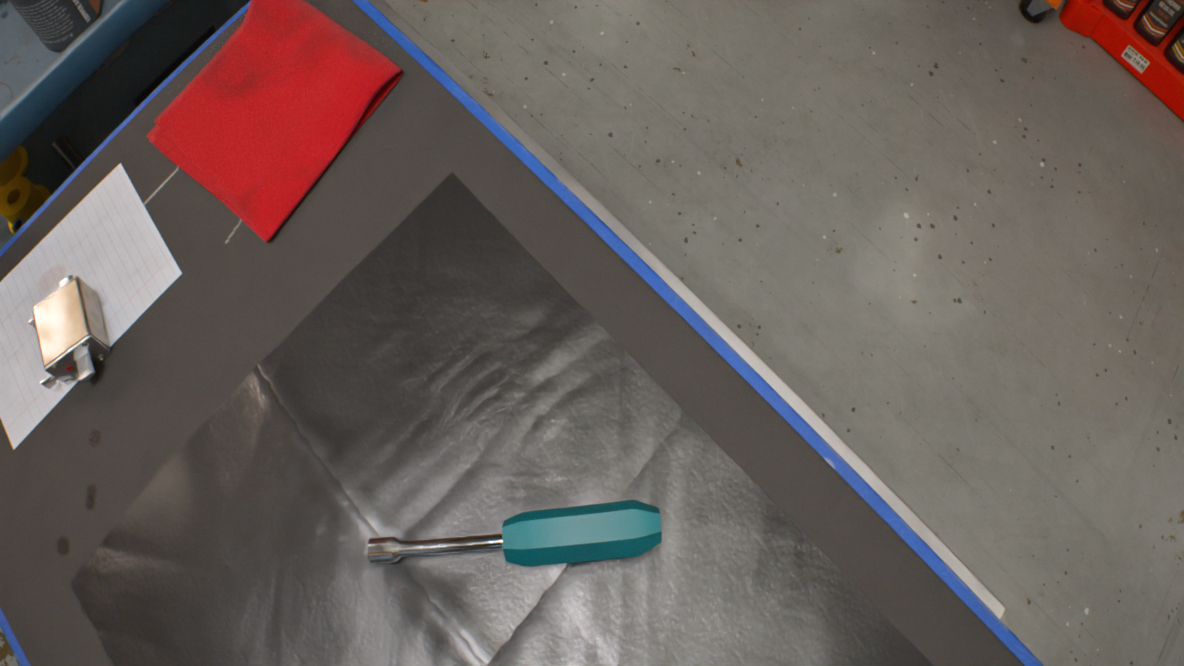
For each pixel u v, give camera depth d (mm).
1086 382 1444
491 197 545
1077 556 1324
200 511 465
